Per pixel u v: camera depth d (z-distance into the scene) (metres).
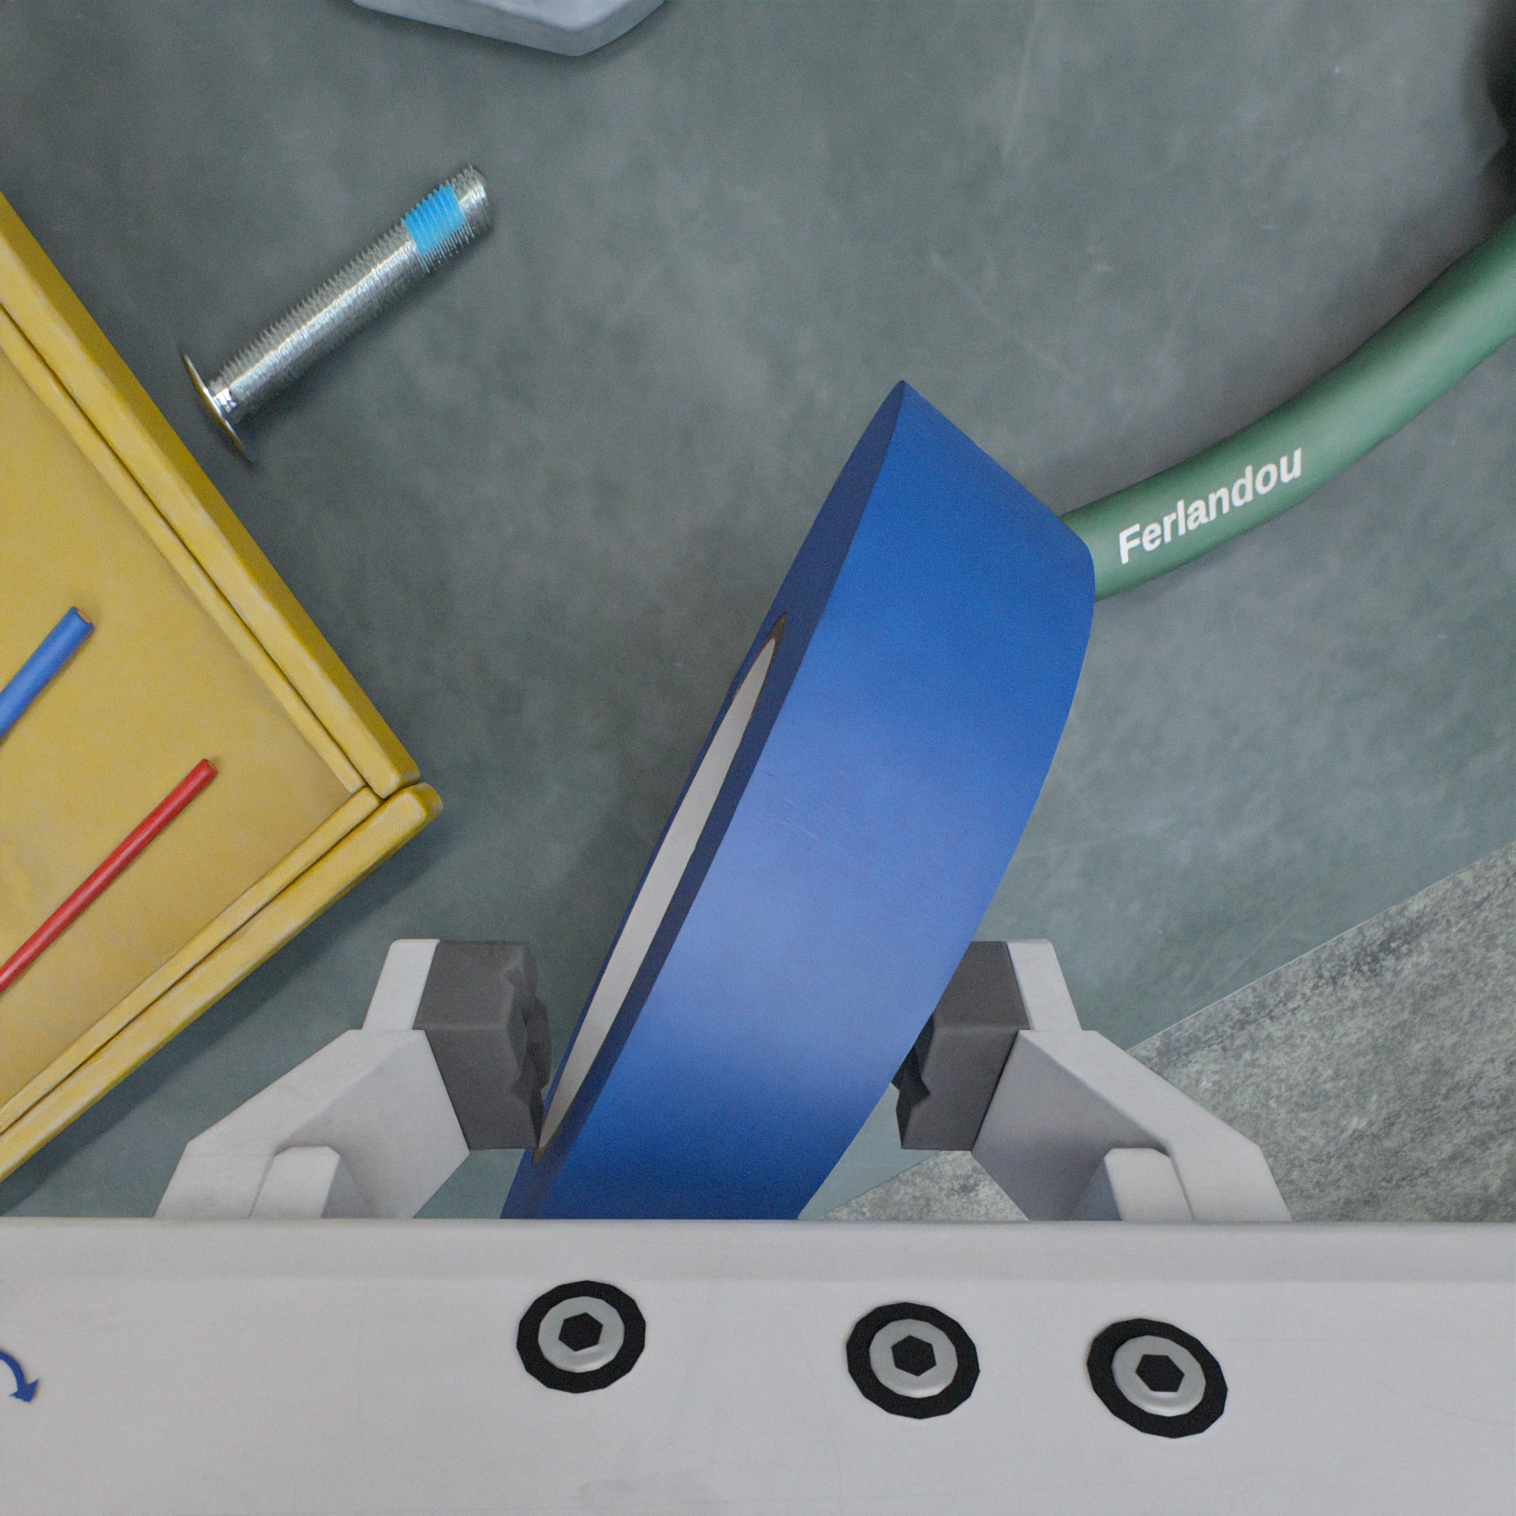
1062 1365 0.052
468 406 0.136
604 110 0.119
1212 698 0.163
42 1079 0.170
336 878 0.150
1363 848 0.180
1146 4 0.115
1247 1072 1.150
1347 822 0.176
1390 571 0.152
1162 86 0.119
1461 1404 0.051
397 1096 0.083
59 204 0.122
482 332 0.131
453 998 0.085
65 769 0.159
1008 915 0.185
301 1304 0.055
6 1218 0.061
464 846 0.174
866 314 0.131
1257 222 0.127
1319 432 0.126
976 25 0.116
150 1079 0.201
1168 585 0.152
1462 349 0.121
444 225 0.121
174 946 0.179
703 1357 0.052
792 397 0.136
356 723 0.137
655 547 0.147
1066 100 0.120
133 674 0.151
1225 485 0.129
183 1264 0.057
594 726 0.162
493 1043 0.084
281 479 0.140
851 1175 0.223
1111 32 0.116
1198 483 0.130
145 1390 0.052
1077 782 0.170
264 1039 0.196
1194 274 0.130
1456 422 0.141
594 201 0.124
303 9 0.113
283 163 0.121
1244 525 0.134
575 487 0.142
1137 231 0.127
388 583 0.148
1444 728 0.167
